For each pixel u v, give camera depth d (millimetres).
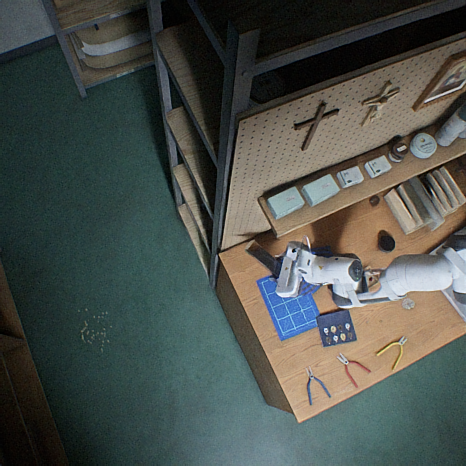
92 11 2418
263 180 1242
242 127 908
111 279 2566
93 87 2981
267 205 1338
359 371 1616
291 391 1587
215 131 1190
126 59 2852
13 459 1824
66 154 2813
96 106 2934
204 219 2043
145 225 2678
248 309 1678
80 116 2906
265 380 2044
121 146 2843
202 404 2363
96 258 2603
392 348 1646
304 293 1684
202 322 2504
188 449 2287
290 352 1632
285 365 1616
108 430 2304
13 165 2778
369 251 1767
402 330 1669
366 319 1679
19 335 2360
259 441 2310
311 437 2324
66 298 2521
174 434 2309
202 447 2293
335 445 2313
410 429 2347
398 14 816
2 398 1902
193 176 1619
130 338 2462
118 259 2605
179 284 2569
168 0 2699
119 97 2961
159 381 2394
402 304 1702
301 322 1666
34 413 2235
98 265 2590
